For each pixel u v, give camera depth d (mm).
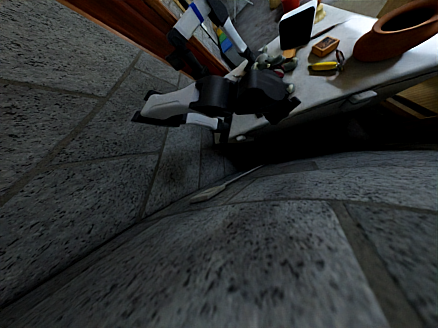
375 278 79
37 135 318
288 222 125
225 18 472
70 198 311
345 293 73
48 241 287
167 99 219
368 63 404
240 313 75
